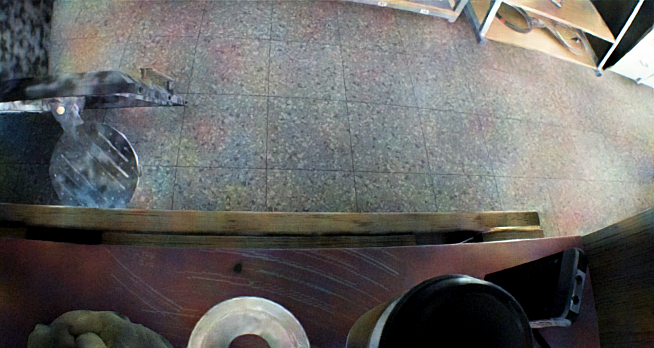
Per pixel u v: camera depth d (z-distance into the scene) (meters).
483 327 0.119
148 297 0.193
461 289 0.121
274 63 1.348
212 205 1.080
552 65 1.778
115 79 0.531
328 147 1.244
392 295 0.225
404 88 1.431
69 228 0.217
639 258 0.215
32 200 0.947
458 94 1.487
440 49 1.586
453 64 1.562
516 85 1.613
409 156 1.299
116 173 0.961
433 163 1.309
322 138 1.254
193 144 1.146
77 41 1.217
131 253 0.201
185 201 1.066
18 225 0.203
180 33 1.324
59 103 0.902
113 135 0.941
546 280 0.169
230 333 0.176
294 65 1.363
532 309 0.167
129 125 1.124
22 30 0.835
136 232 0.229
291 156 1.202
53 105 0.898
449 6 1.647
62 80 0.511
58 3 1.279
